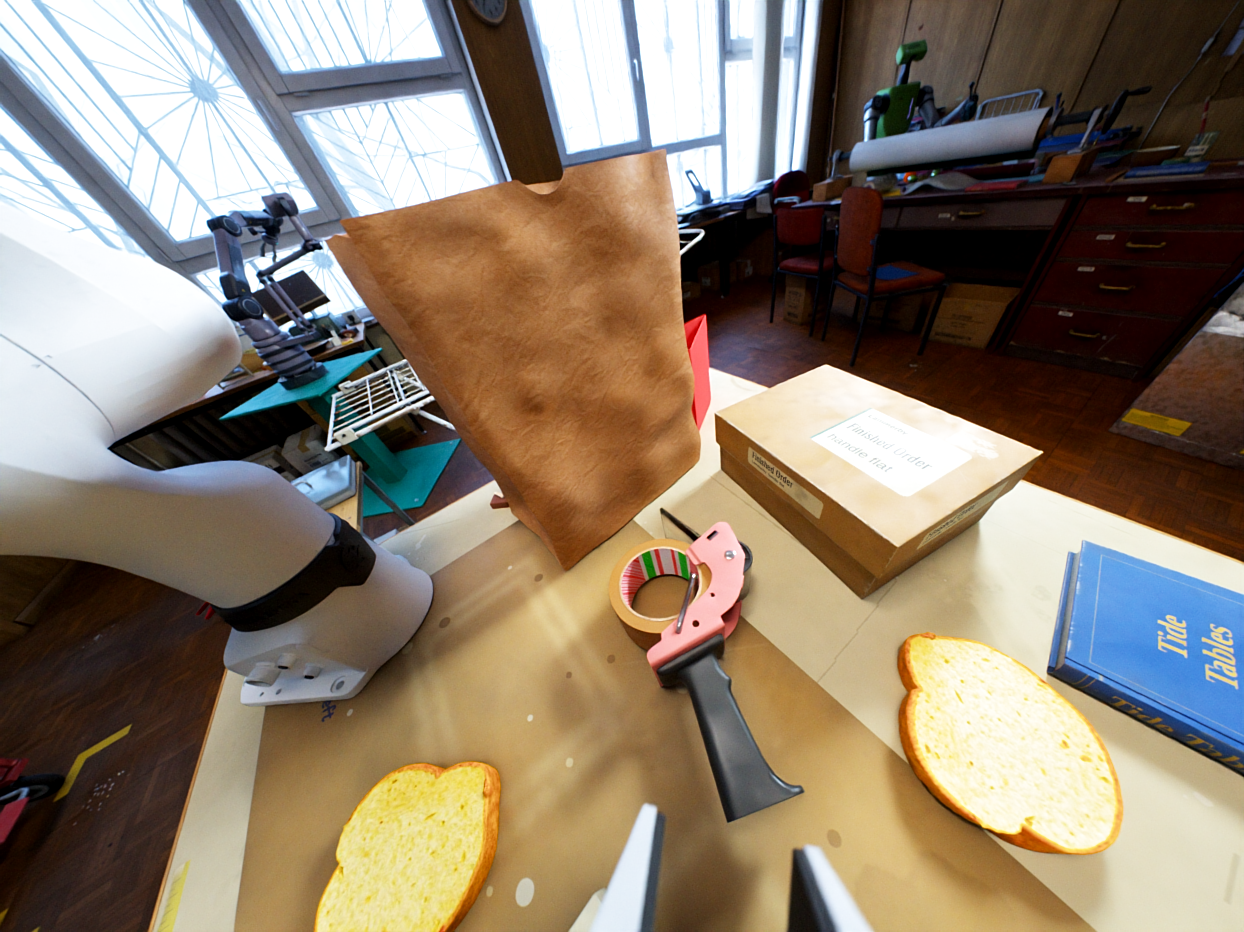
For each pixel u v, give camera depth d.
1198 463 1.130
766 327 2.713
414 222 0.181
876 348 2.147
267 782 0.293
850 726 0.250
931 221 1.777
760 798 0.201
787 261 2.406
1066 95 2.695
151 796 0.975
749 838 0.217
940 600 0.303
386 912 0.207
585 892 0.212
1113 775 0.190
